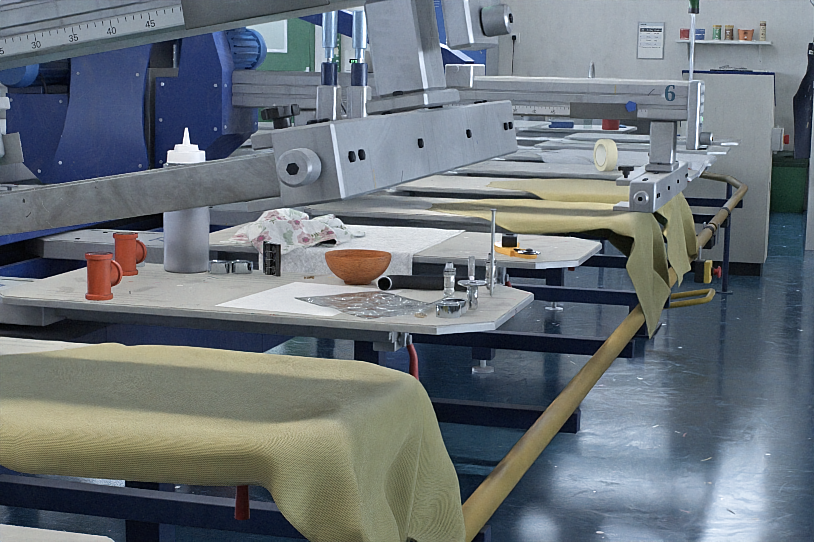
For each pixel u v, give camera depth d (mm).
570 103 4010
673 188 4050
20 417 1731
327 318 2435
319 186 1416
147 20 1788
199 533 4108
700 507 4431
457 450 5017
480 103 1973
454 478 2066
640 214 4061
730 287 8659
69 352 2119
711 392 5950
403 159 1606
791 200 12895
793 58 13032
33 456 1672
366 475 1787
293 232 3295
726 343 6970
